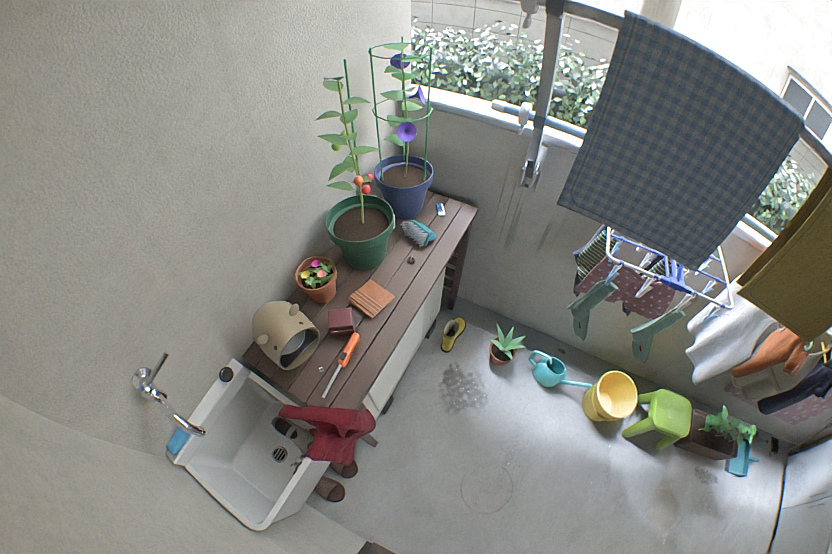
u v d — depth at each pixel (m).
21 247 0.218
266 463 0.893
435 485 1.236
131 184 0.385
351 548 0.888
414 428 1.393
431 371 1.561
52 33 0.134
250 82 0.517
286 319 0.718
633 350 0.869
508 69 1.768
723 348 0.720
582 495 1.167
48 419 0.283
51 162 0.232
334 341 0.861
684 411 1.140
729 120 0.288
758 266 0.425
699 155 0.358
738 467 1.072
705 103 0.298
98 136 0.293
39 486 0.151
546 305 1.498
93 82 0.242
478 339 1.665
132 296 0.456
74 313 0.338
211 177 0.542
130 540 0.240
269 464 0.892
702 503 1.011
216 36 0.393
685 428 1.087
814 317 0.337
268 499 0.814
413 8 2.260
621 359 1.493
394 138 0.942
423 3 2.186
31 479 0.144
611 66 0.350
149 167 0.406
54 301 0.295
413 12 2.293
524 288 1.489
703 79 0.276
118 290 0.422
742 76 0.230
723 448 1.066
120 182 0.363
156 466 0.535
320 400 0.762
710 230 0.426
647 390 1.453
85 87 0.234
